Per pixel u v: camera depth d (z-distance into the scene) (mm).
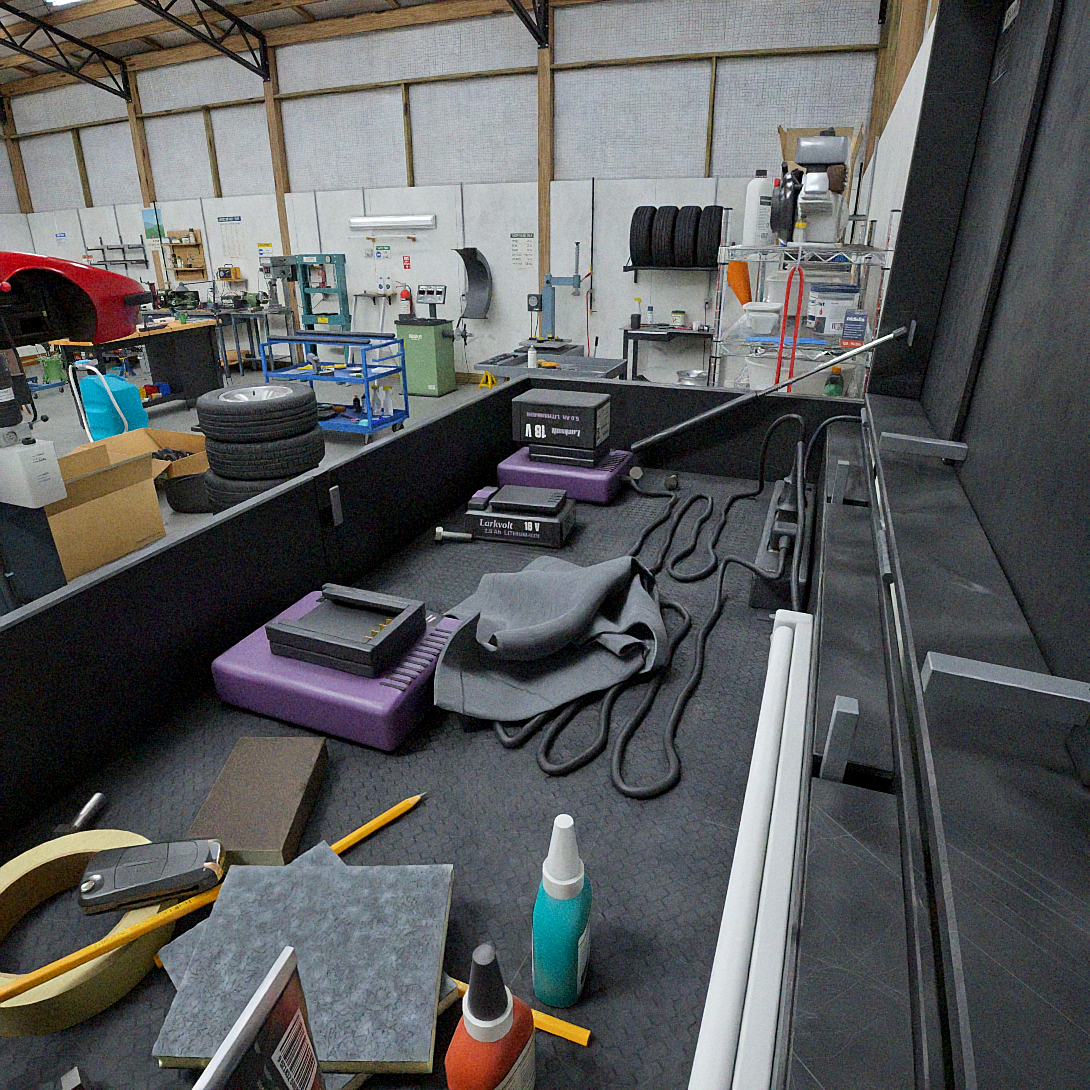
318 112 8556
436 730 518
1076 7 462
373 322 9300
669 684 570
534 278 8283
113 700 481
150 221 9989
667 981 339
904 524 516
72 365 6290
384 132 8367
